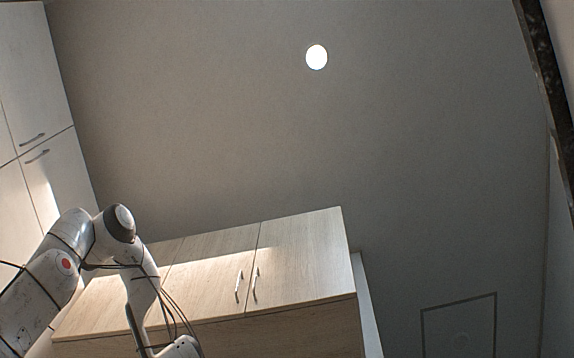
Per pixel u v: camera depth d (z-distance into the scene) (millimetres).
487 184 2141
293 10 1928
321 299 1342
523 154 2089
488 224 2206
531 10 463
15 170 1464
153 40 1980
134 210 2238
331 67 1998
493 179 2133
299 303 1348
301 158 2130
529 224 2200
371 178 2150
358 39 1957
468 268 2285
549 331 2286
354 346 1390
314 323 1367
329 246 1617
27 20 1632
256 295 1434
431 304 2356
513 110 2025
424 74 1992
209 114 2078
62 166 1780
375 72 1998
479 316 2376
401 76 1999
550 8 440
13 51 1524
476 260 2270
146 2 1929
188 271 1679
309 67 1982
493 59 1958
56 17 1953
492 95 2008
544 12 457
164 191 2201
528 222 2197
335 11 1923
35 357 1399
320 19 1936
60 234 984
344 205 2195
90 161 2165
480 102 2021
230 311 1383
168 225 2257
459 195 2163
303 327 1372
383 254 2270
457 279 2306
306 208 2206
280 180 2166
